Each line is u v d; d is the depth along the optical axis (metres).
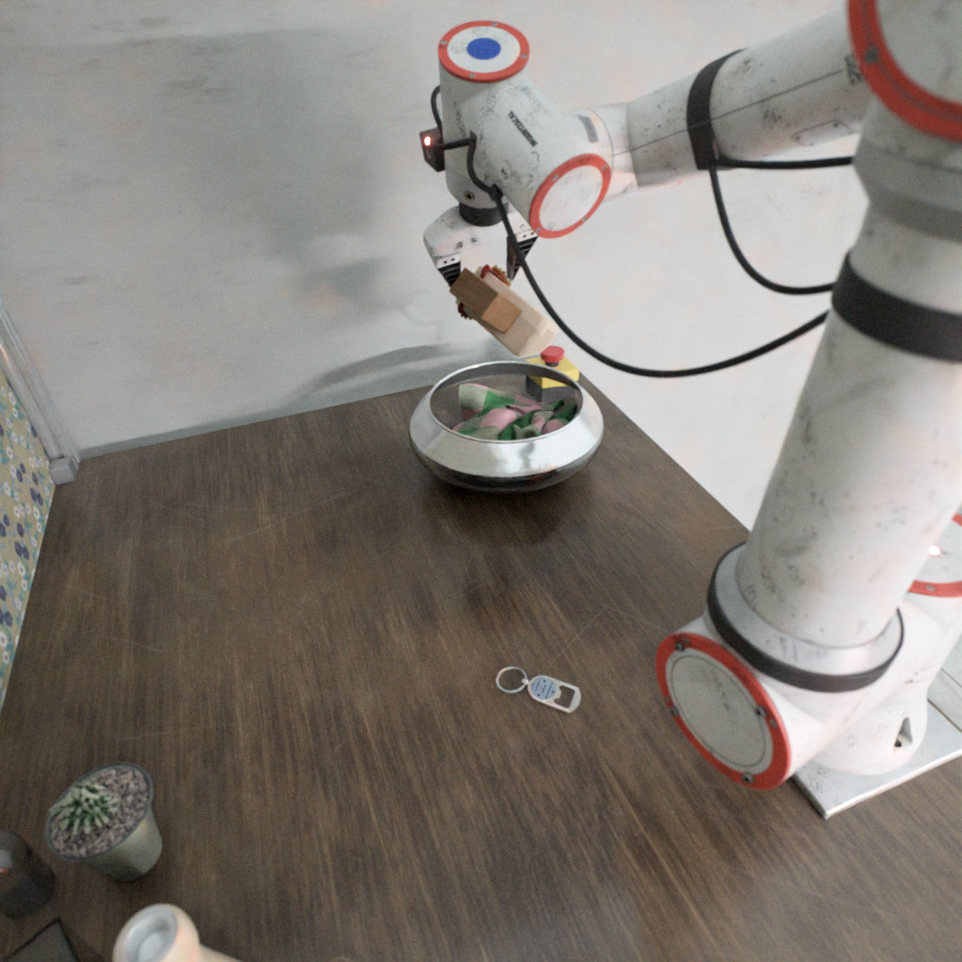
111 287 0.975
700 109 0.488
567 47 1.009
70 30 0.802
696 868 0.533
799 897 0.513
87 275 0.955
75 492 0.964
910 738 0.573
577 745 0.621
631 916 0.507
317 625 0.748
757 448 1.707
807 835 0.550
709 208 1.255
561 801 0.579
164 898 0.529
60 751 0.635
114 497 0.952
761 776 0.445
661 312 1.354
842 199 1.353
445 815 0.573
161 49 0.842
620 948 0.491
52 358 1.001
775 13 1.091
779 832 0.552
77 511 0.929
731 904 0.511
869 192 0.272
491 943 0.496
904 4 0.226
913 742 0.572
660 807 0.572
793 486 0.358
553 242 1.182
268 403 1.164
